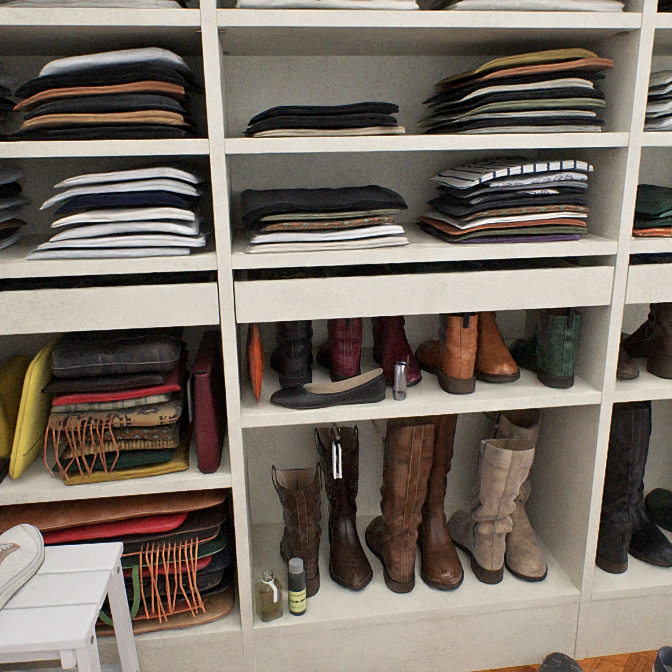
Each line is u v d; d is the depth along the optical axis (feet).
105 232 3.822
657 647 5.146
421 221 4.983
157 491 4.219
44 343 5.147
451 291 4.096
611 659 5.066
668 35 4.105
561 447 5.083
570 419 4.913
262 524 5.833
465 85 4.154
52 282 4.530
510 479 4.653
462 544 5.386
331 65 4.854
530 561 5.015
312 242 4.021
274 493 5.776
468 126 3.855
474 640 4.891
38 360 4.065
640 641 5.106
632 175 4.036
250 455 5.644
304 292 3.974
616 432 4.678
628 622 5.037
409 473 4.542
